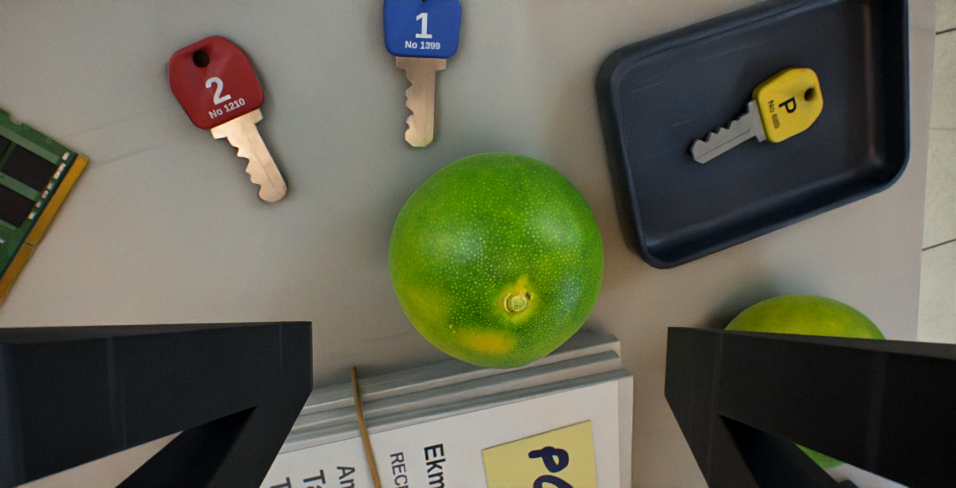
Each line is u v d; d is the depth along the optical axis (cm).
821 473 7.2
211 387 7.1
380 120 20.9
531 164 18.7
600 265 19.1
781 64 22.9
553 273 17.8
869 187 24.2
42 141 18.8
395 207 21.9
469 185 18.0
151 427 6.0
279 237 21.4
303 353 9.5
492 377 22.6
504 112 21.7
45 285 20.2
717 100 22.8
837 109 24.0
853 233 26.6
